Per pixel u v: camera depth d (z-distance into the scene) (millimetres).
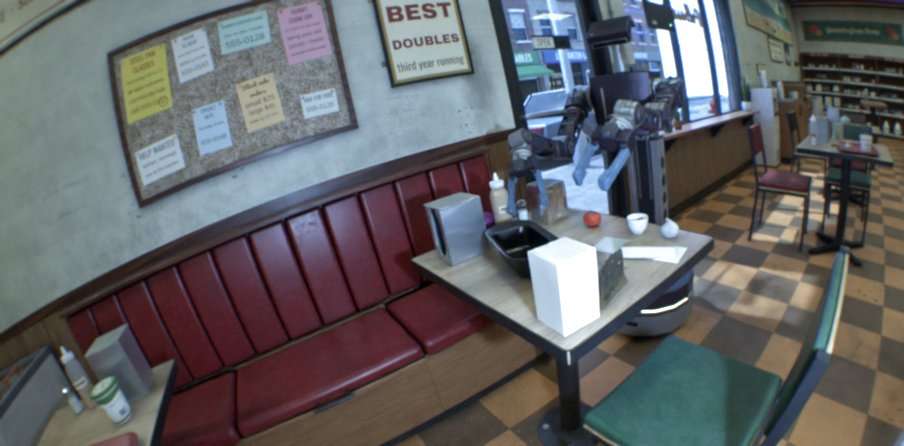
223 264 1229
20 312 748
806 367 341
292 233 1359
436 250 1145
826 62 5283
